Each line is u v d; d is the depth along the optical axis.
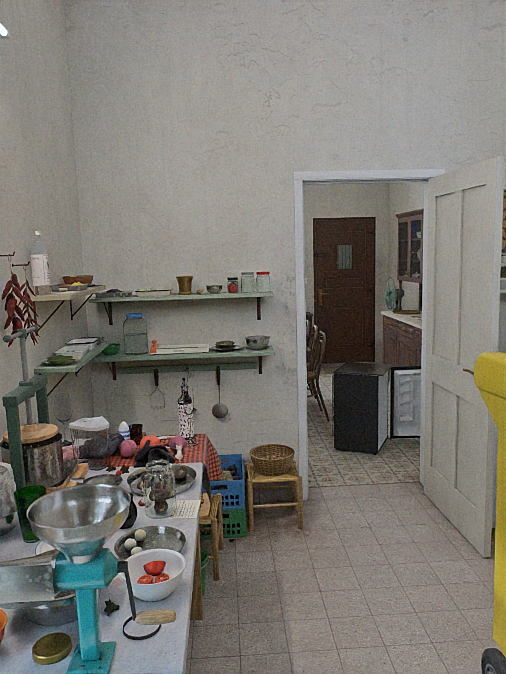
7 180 2.332
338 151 3.529
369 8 3.418
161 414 3.708
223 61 3.414
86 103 3.404
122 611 1.320
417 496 3.852
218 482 3.308
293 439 3.785
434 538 3.290
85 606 1.124
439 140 3.555
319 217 8.129
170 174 3.492
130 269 3.561
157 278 3.579
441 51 3.478
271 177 3.529
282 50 3.424
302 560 3.097
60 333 3.003
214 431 3.746
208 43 3.394
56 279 2.967
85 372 3.504
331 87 3.471
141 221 3.522
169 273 3.579
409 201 7.282
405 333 6.085
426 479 3.824
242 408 3.734
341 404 4.698
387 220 8.191
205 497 3.118
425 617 2.590
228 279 3.437
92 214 3.499
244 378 3.705
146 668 1.135
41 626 1.274
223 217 3.548
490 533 3.039
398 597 2.744
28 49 2.655
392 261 8.106
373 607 2.673
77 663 1.138
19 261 2.436
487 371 2.021
